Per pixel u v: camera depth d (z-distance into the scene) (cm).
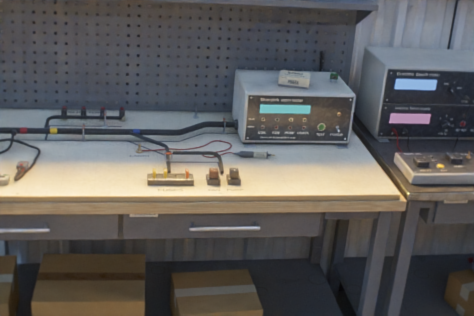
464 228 327.9
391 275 245.8
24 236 211.6
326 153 250.4
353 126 281.5
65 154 232.2
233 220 221.4
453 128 269.6
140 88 271.2
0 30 254.3
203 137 254.8
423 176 231.6
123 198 209.4
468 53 282.2
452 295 287.3
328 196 220.8
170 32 265.0
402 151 257.6
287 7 268.8
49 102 267.3
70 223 212.5
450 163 240.9
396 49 278.4
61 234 213.4
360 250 320.5
